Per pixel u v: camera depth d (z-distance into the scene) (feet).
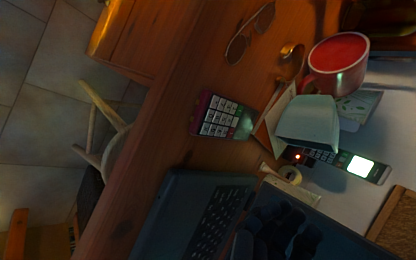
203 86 0.611
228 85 0.694
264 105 0.941
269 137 1.048
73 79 2.295
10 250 1.950
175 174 0.607
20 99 2.058
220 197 0.865
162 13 0.842
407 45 1.472
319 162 1.743
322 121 0.864
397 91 1.534
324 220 0.937
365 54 0.877
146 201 0.635
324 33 1.094
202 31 0.527
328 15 1.035
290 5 0.764
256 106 0.891
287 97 0.995
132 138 0.547
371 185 1.476
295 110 0.969
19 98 2.050
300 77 1.110
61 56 2.143
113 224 0.577
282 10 0.741
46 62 2.080
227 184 0.870
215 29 0.555
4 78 1.926
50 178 2.549
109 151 1.467
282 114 1.008
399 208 1.337
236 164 0.981
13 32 1.852
